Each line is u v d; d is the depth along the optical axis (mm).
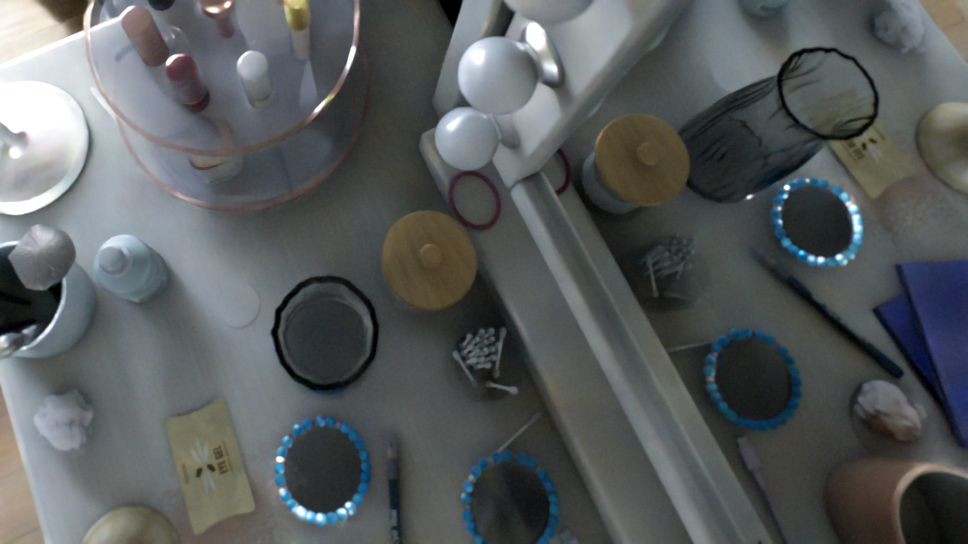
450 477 743
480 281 798
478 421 758
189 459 746
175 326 787
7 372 775
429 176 833
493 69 517
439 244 721
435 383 769
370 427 757
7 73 873
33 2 1725
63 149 832
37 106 847
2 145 829
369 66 824
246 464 748
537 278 756
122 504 738
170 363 776
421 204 823
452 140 654
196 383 770
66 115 845
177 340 783
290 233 815
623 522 691
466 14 635
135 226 819
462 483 741
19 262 630
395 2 897
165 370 774
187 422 756
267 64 621
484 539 727
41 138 833
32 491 744
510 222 773
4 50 1689
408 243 722
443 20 889
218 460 745
